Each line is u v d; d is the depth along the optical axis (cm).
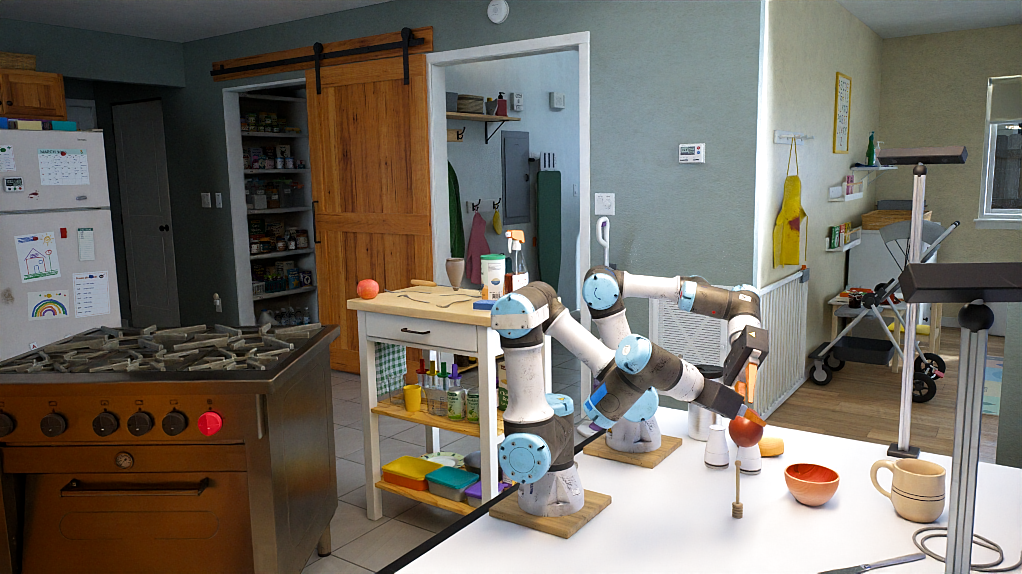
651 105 371.9
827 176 498.6
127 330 264.8
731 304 151.0
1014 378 299.0
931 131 623.2
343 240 506.8
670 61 363.4
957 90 609.1
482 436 260.1
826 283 518.1
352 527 294.1
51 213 448.0
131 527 213.7
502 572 122.1
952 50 607.5
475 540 132.8
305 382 236.8
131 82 561.0
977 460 67.4
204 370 207.9
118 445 221.0
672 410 202.0
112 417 198.3
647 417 155.3
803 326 457.5
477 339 256.4
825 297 518.5
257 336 255.2
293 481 223.5
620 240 391.4
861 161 592.8
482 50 424.3
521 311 122.5
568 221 675.0
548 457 125.1
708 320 368.4
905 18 548.6
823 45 465.3
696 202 365.1
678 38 359.7
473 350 257.1
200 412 198.5
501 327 124.0
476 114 515.2
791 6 401.3
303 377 235.0
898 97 633.9
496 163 578.7
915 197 159.6
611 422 121.7
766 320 390.4
